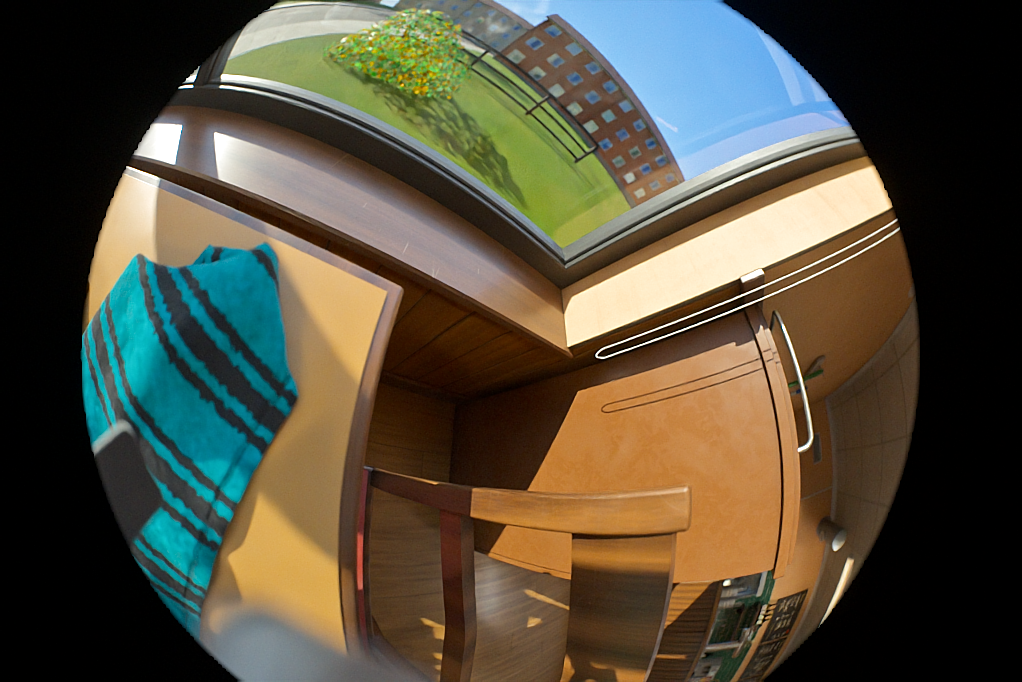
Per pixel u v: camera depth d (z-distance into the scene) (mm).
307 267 122
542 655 776
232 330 72
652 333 521
